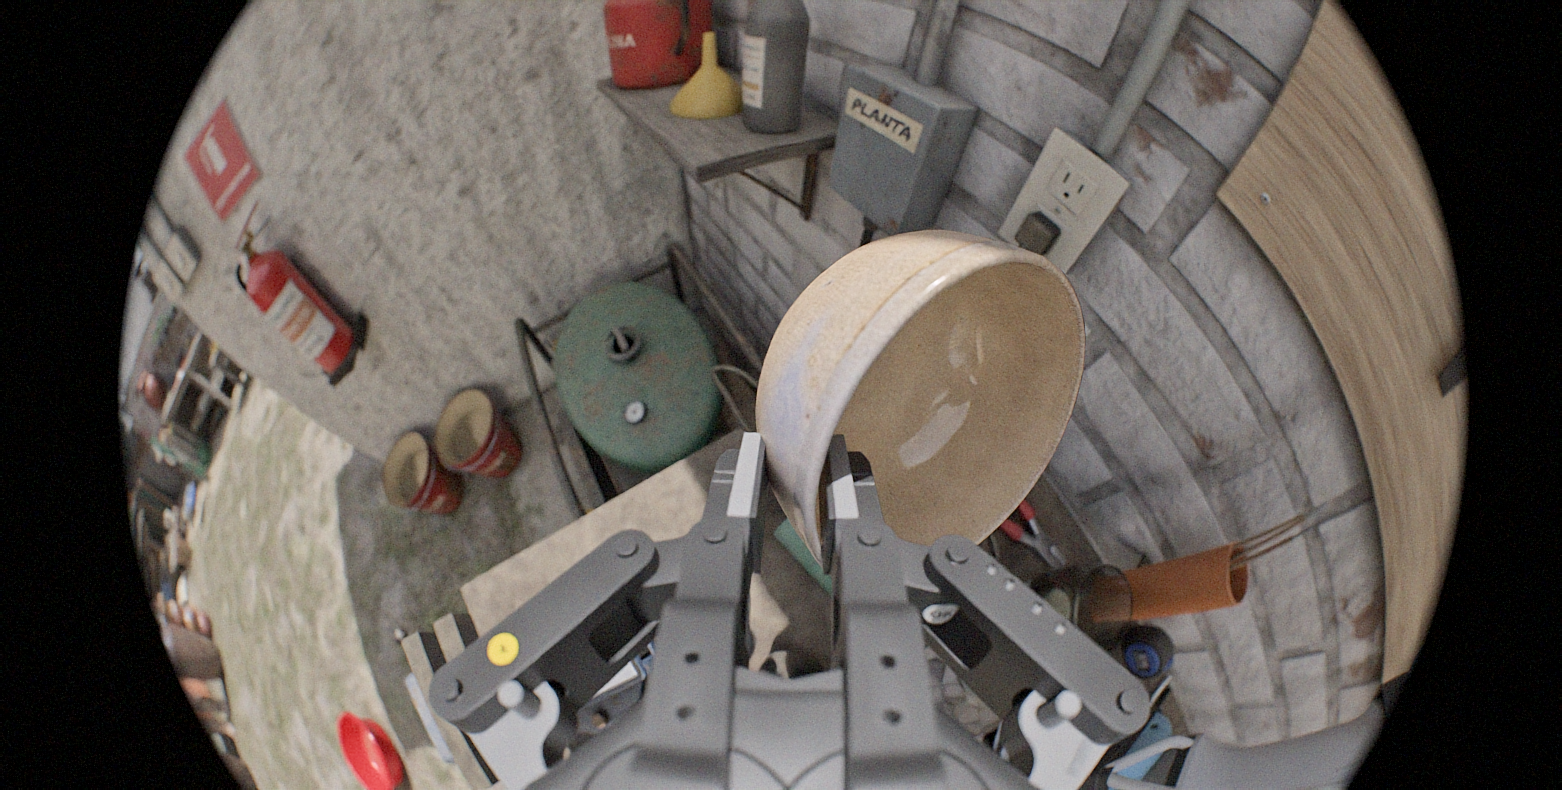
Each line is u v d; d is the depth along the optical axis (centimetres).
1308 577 9.7
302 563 69.5
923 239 9.3
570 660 5.3
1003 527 36.0
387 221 48.6
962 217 36.5
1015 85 22.5
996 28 19.9
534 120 59.1
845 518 8.3
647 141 82.7
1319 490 9.6
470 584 28.7
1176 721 22.9
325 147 23.8
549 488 114.4
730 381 91.6
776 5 25.1
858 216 50.8
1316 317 8.0
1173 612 20.7
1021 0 15.9
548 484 115.0
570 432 81.8
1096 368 30.6
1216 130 10.4
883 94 27.7
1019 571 34.9
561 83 56.0
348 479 97.9
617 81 46.3
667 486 36.6
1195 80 9.5
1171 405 24.1
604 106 67.4
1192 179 14.5
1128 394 28.2
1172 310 21.0
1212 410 20.0
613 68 44.4
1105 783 8.0
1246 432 17.0
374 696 57.8
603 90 50.5
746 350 81.7
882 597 6.3
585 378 76.4
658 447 72.0
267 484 75.9
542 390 129.8
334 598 70.8
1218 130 10.3
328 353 44.0
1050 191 23.5
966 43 23.0
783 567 34.1
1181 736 7.5
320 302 39.3
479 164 57.8
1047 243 24.6
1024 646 5.0
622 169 85.2
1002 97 24.3
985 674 5.9
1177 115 12.5
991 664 5.7
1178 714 23.4
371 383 70.3
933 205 36.5
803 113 43.3
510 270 85.7
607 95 49.8
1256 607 15.9
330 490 92.4
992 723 21.9
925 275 7.8
